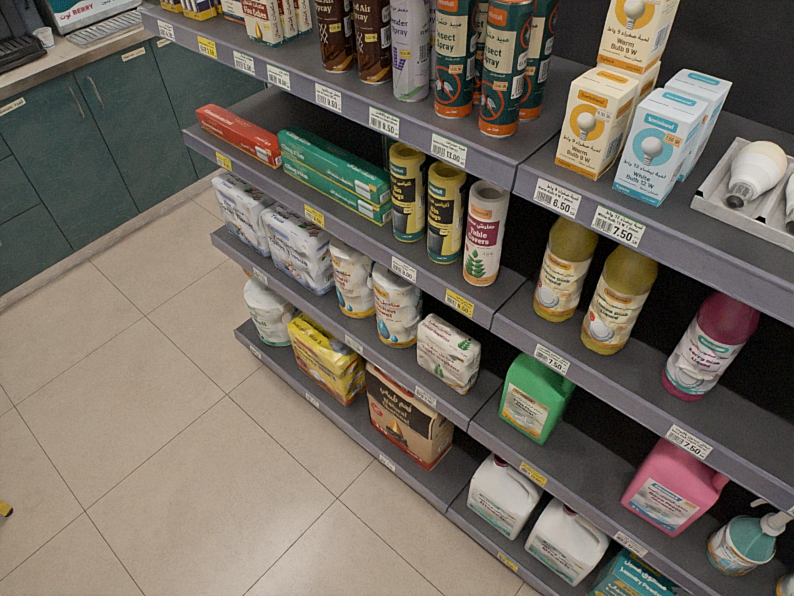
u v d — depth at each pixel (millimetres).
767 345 862
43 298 2345
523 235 1064
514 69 669
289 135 1154
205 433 1871
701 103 576
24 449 1843
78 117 2113
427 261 1024
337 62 880
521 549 1398
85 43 1988
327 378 1654
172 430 1882
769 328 886
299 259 1372
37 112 1984
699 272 600
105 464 1799
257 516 1668
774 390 805
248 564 1570
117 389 2006
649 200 635
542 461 1108
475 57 756
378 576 1538
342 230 1114
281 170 1245
